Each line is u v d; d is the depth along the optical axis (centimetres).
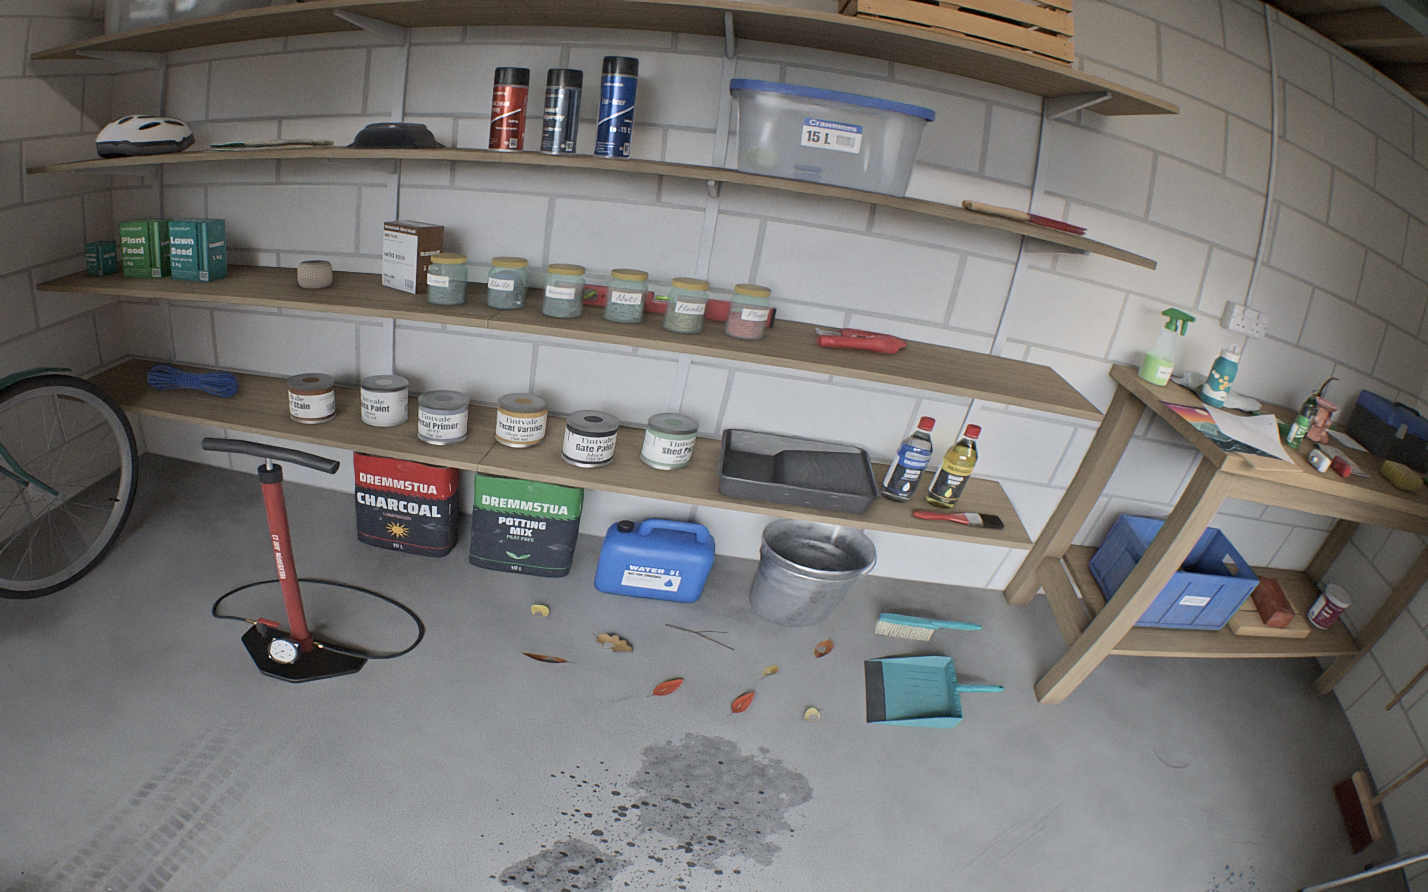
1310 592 125.7
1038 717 128.0
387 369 192.7
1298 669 118.3
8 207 152.7
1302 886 40.2
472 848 103.6
